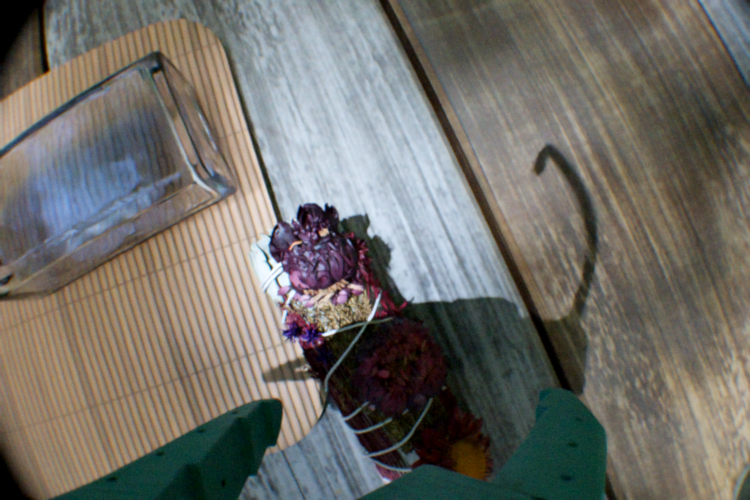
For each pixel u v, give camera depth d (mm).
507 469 53
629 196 157
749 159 162
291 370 141
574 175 157
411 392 111
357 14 158
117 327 139
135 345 139
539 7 162
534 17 161
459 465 110
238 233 144
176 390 139
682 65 163
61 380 137
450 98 157
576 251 155
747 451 152
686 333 154
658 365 153
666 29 165
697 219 158
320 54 156
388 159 154
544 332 159
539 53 160
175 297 141
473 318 151
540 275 153
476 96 157
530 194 155
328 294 111
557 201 156
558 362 157
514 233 154
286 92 154
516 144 157
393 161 154
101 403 137
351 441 146
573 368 151
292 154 152
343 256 112
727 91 164
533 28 161
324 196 152
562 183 156
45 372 137
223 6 156
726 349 155
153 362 139
